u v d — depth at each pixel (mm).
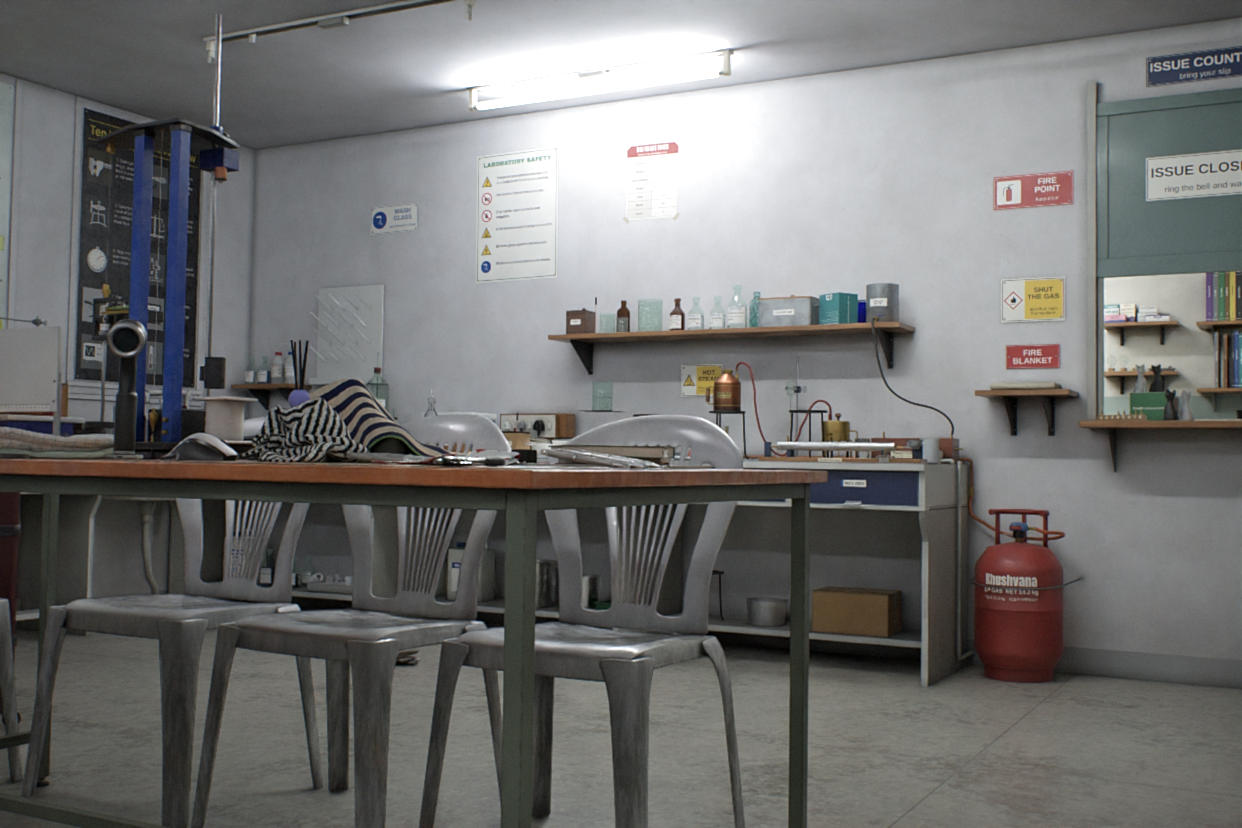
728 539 5574
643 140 5861
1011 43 5036
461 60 5361
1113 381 8024
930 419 5182
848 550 5319
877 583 5255
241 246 6894
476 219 6277
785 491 2061
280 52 5293
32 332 2308
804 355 5448
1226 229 4682
